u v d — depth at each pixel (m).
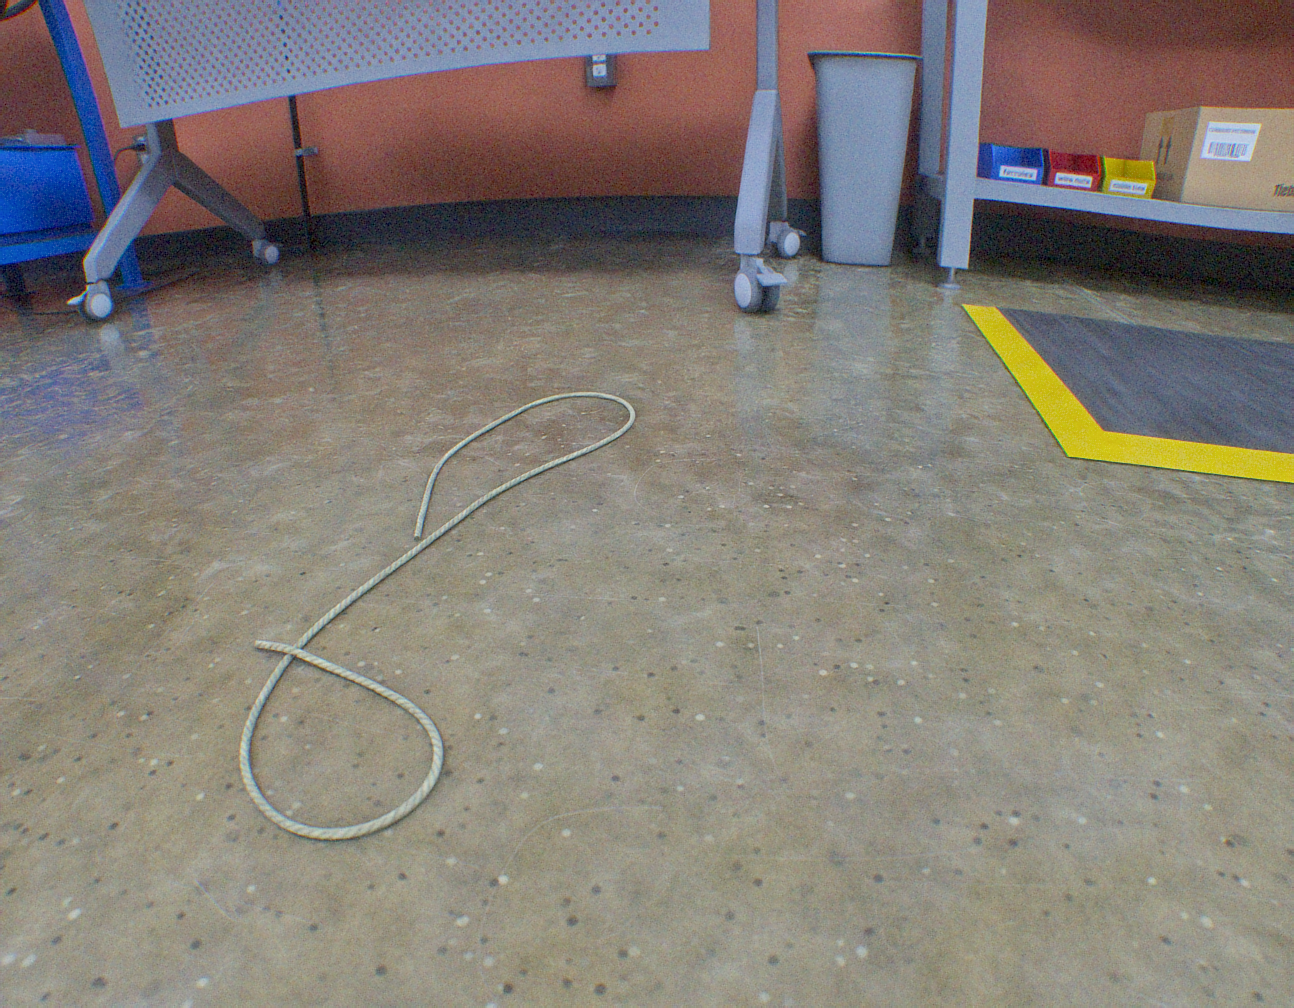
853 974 0.205
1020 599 0.384
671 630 0.372
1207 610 0.363
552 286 1.217
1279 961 0.192
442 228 1.983
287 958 0.209
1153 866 0.226
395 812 0.263
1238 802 0.247
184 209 2.142
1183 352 0.842
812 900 0.231
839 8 1.488
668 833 0.260
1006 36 1.422
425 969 0.209
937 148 1.499
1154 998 0.186
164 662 0.345
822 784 0.278
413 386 0.744
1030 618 0.368
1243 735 0.278
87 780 0.271
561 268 1.389
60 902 0.220
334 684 0.335
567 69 1.702
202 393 0.772
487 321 0.997
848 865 0.243
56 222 1.561
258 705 0.314
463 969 0.210
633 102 1.710
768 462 0.552
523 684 0.337
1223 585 0.385
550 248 1.668
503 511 0.490
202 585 0.412
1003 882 0.230
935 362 0.794
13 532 0.479
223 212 1.572
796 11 1.514
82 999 0.192
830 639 0.361
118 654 0.350
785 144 1.677
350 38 1.043
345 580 0.417
